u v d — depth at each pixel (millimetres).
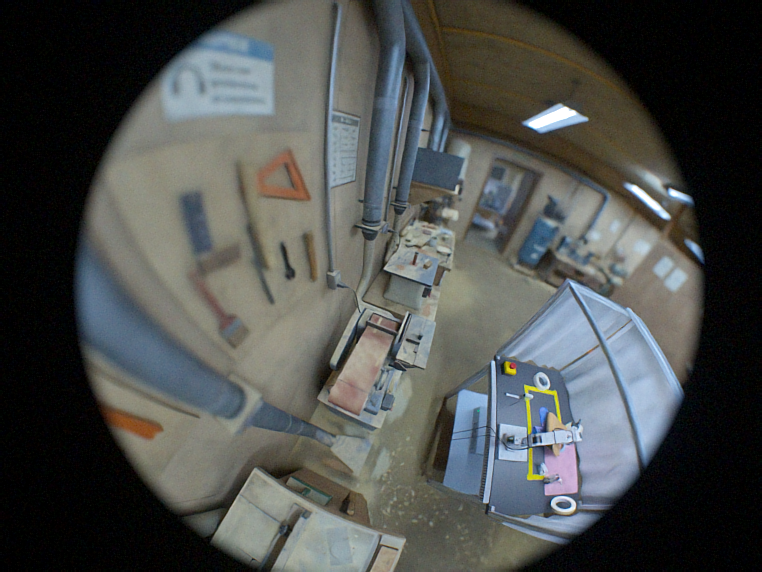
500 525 671
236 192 304
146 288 184
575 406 695
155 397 201
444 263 1704
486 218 5383
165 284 214
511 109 1905
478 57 927
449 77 1484
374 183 769
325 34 243
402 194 1289
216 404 267
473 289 2855
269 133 305
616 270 2628
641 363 414
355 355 826
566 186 2518
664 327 958
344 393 686
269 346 601
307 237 581
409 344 969
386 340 913
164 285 219
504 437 621
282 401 779
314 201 589
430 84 886
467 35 669
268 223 427
